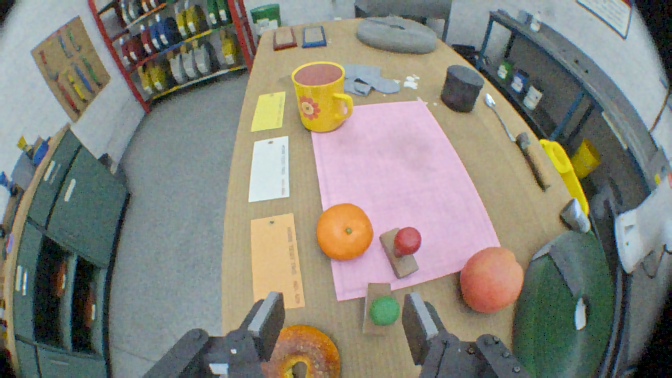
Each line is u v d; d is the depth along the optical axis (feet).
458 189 1.017
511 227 0.877
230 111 5.939
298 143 1.285
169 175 4.823
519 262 0.774
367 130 1.283
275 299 0.349
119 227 4.010
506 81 5.277
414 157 1.148
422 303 0.316
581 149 2.804
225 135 5.361
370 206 1.013
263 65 1.934
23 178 1.269
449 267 0.819
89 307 2.460
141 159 5.352
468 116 1.335
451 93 1.296
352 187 1.077
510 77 5.466
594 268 0.492
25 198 1.274
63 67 2.397
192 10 4.606
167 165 5.032
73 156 2.582
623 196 1.791
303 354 0.630
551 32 3.031
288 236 0.974
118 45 4.680
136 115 6.399
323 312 0.791
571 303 0.467
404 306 0.359
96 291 2.829
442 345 0.211
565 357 0.334
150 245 3.793
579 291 0.476
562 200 0.896
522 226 0.868
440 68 1.724
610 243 0.593
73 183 2.542
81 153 2.791
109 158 4.261
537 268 0.647
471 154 1.148
